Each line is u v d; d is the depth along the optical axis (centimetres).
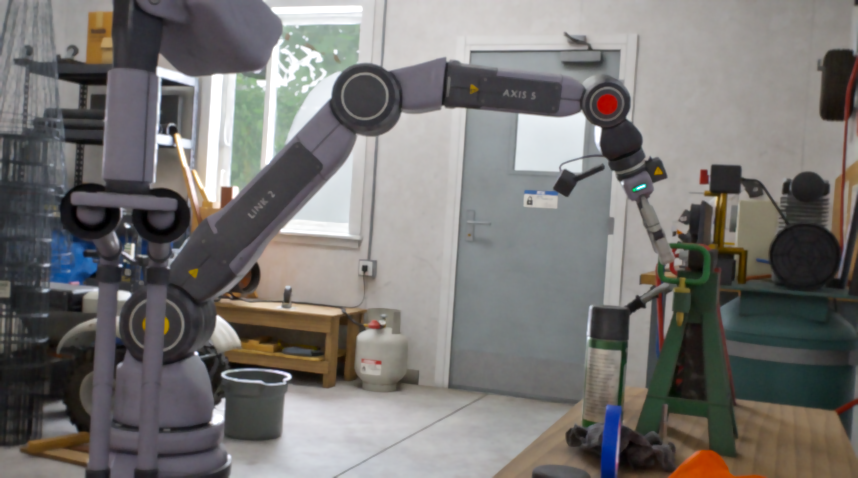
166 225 59.2
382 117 103.4
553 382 509.3
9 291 340.0
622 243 494.5
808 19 463.6
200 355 402.9
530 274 514.1
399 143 541.6
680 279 134.6
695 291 138.0
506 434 421.3
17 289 346.0
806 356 209.4
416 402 483.0
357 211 549.0
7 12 345.3
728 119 477.0
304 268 563.4
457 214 527.6
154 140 58.7
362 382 514.6
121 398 103.8
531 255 513.9
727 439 131.1
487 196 523.0
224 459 107.6
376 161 545.2
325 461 354.3
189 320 103.3
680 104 485.5
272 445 373.6
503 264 519.6
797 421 160.3
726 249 231.6
